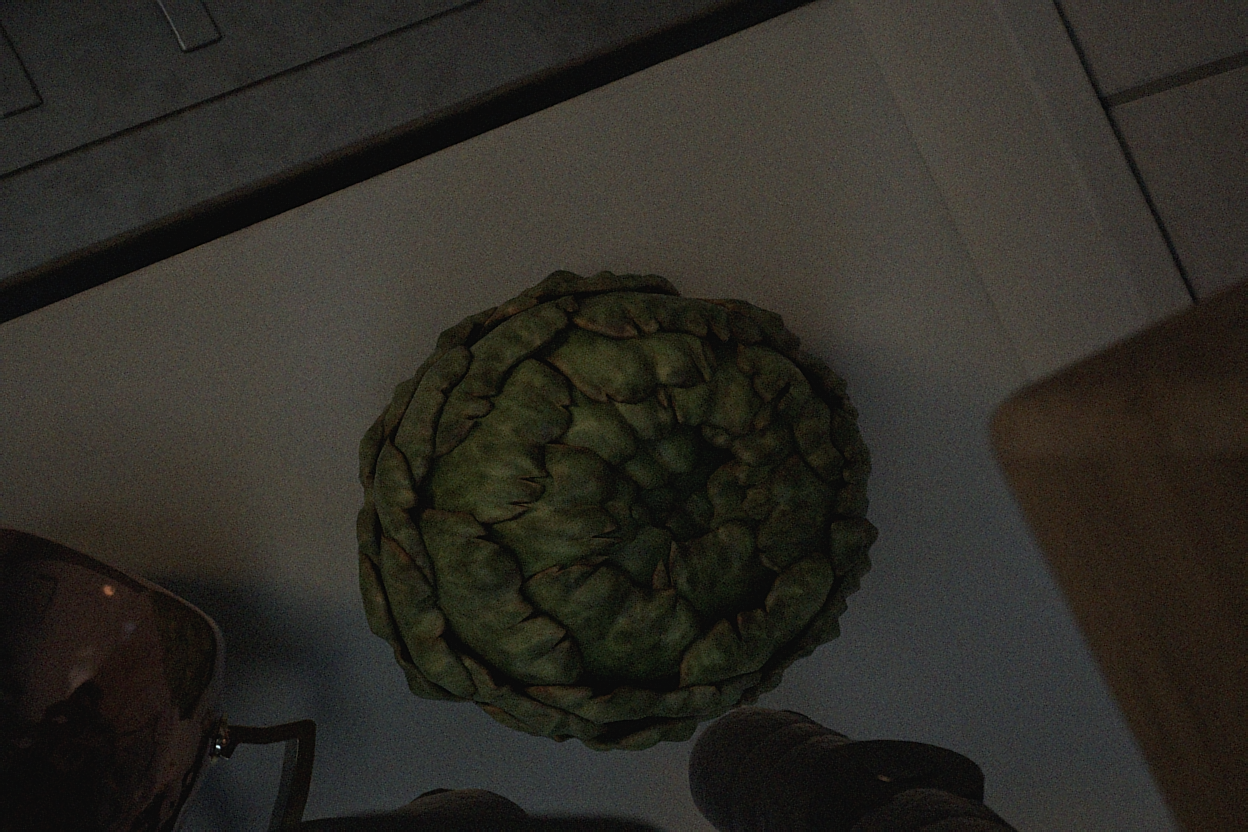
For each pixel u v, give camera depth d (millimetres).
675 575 437
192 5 525
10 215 502
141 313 493
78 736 399
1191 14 466
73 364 487
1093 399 94
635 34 562
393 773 510
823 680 552
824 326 556
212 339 498
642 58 750
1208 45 466
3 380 481
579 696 446
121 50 521
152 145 515
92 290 490
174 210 516
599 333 446
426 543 445
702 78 546
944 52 529
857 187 561
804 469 444
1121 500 93
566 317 448
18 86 509
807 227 555
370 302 512
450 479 441
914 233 567
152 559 491
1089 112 506
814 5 560
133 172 513
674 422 439
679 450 440
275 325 504
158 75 524
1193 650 94
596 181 535
